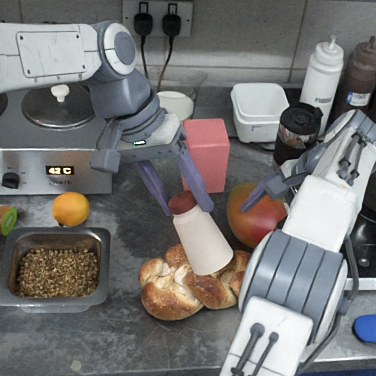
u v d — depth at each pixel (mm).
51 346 1057
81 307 1086
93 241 1155
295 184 878
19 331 1068
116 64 712
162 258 1164
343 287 602
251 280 597
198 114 1517
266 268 589
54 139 1207
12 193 1252
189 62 1487
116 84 737
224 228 1281
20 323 1079
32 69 604
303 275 585
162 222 1272
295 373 587
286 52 1503
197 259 875
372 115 1527
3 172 1210
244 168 1408
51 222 1237
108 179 1259
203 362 1071
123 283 1160
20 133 1207
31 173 1221
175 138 790
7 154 1181
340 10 1441
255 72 1532
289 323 575
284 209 1232
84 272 1137
